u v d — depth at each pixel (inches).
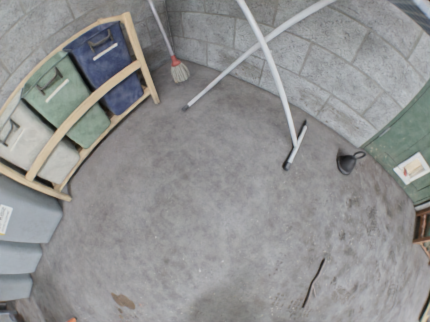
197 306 19.04
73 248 21.87
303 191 27.08
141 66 26.13
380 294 14.21
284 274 20.96
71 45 17.31
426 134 12.14
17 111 9.85
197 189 27.70
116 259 21.99
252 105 36.09
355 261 20.00
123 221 25.08
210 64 42.00
